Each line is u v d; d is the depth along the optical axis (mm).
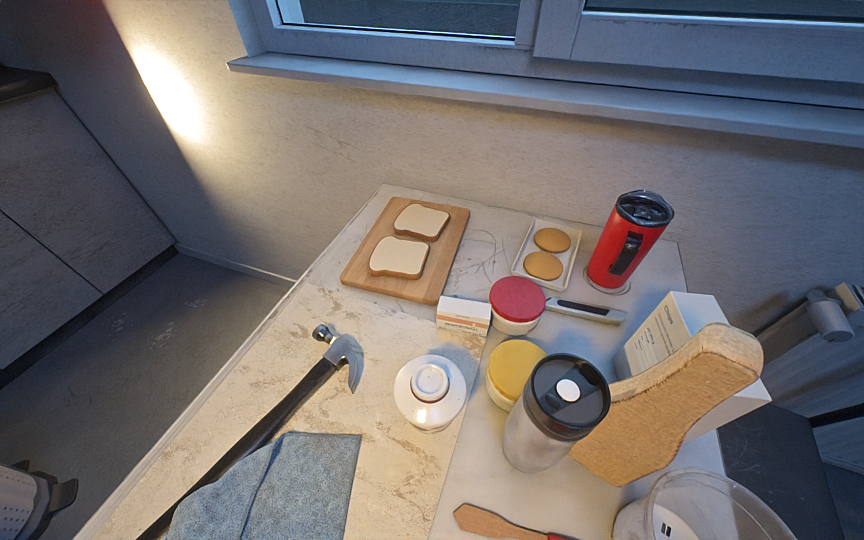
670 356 267
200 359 1364
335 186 1020
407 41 709
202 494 372
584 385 301
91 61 1022
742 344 213
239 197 1252
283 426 464
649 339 430
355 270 651
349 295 630
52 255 1285
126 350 1399
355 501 402
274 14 787
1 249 1155
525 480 416
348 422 466
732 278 759
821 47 486
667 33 535
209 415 476
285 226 1278
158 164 1294
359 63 763
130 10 839
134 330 1469
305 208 1152
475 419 469
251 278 1676
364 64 757
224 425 466
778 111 536
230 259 1671
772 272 715
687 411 254
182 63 899
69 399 1256
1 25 1056
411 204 780
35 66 1141
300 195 1112
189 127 1073
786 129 503
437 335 563
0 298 1183
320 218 1162
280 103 874
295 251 1383
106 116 1196
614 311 576
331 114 840
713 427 366
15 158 1133
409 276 626
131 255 1546
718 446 440
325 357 509
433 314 596
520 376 453
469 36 688
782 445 697
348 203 1053
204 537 356
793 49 497
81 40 975
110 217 1431
